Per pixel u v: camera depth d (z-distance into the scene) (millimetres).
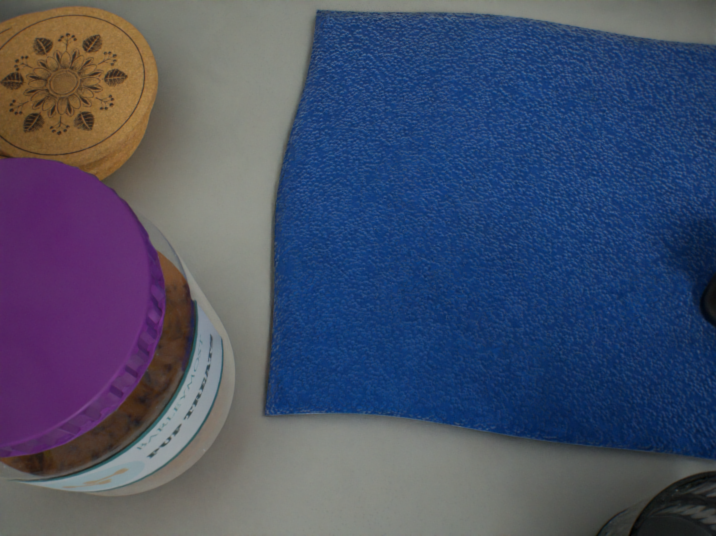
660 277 405
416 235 417
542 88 445
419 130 438
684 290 402
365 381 389
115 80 429
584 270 408
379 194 425
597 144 433
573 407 383
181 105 451
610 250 412
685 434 377
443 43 456
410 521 371
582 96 443
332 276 408
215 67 460
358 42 458
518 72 449
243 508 374
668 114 438
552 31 458
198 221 426
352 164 431
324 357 394
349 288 406
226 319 407
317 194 425
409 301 404
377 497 375
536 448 381
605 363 390
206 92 454
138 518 373
